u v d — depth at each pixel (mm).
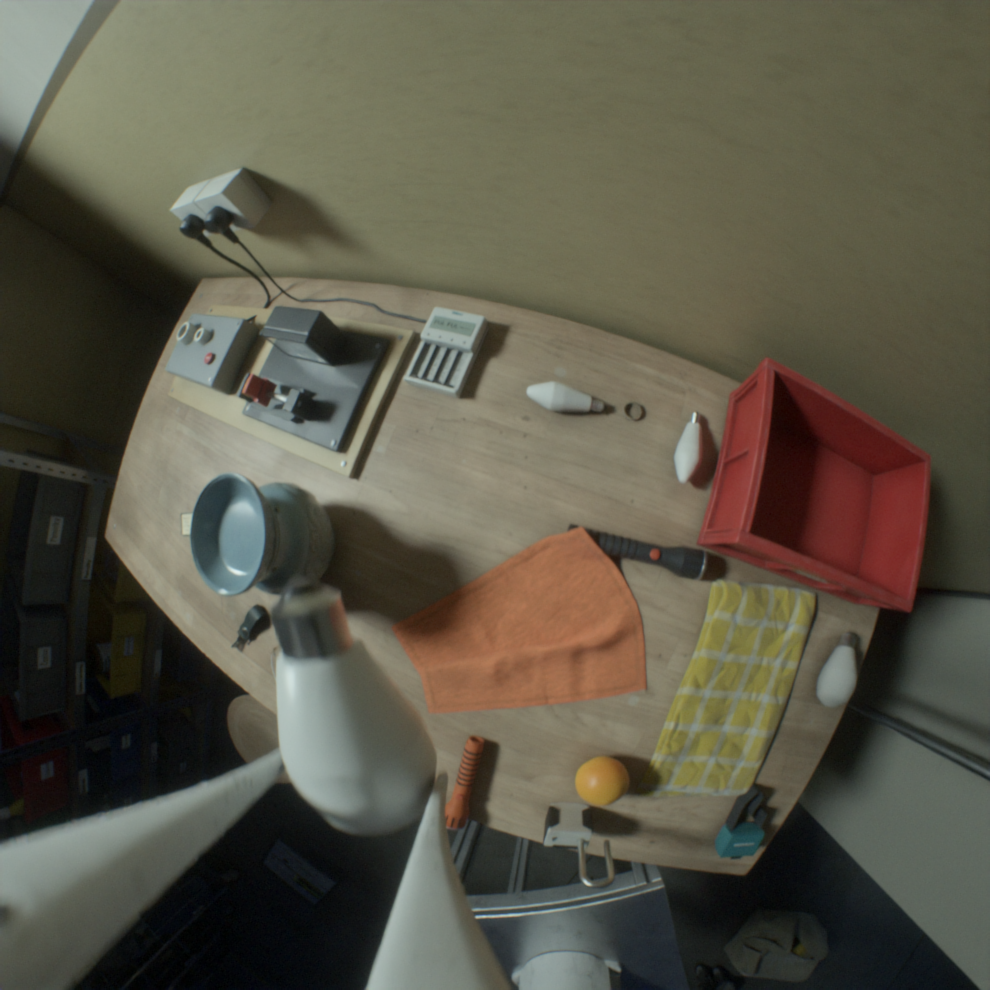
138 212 417
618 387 452
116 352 941
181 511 563
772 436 388
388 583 466
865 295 185
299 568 390
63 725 630
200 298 671
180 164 294
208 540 362
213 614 514
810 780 820
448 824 359
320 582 484
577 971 237
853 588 246
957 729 403
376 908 1074
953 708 442
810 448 372
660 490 422
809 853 741
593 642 391
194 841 50
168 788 1057
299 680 98
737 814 291
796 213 168
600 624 407
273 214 416
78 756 605
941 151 67
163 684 1250
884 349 214
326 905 1110
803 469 371
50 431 747
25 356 591
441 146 257
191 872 1087
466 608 441
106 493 966
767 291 264
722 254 257
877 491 324
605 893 307
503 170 271
